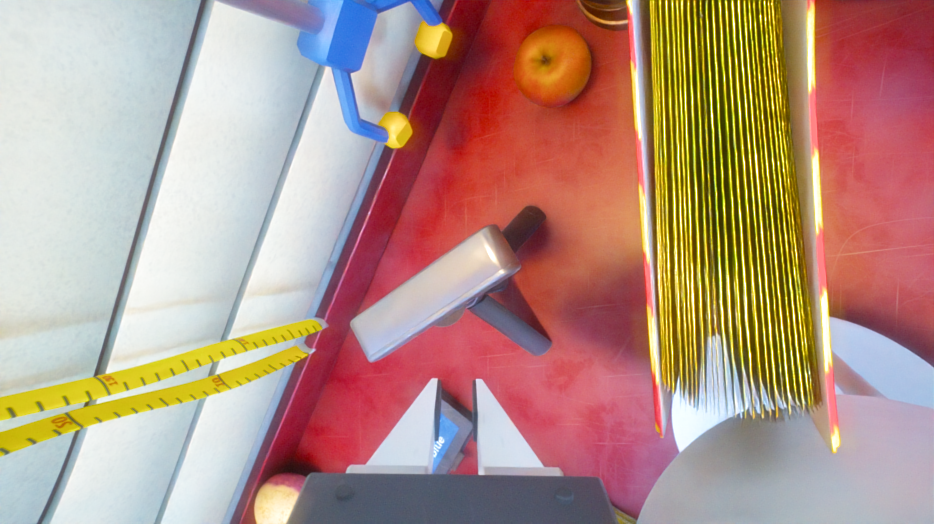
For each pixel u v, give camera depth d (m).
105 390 0.301
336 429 0.657
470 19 0.515
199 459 0.503
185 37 0.288
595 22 0.477
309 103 0.395
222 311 0.424
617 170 0.489
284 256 0.453
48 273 0.293
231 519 0.664
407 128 0.426
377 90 0.444
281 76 0.355
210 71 0.310
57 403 0.280
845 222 0.417
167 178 0.323
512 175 0.534
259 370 0.440
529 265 0.532
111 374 0.313
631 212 0.486
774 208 0.182
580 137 0.502
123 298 0.347
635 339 0.492
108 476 0.414
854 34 0.409
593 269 0.504
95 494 0.413
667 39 0.191
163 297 0.367
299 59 0.360
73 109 0.262
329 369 0.645
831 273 0.423
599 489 0.173
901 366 0.397
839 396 0.235
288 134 0.386
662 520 0.230
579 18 0.495
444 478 0.177
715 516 0.197
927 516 0.155
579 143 0.502
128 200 0.309
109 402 0.340
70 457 0.384
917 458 0.181
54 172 0.269
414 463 0.205
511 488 0.173
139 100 0.285
